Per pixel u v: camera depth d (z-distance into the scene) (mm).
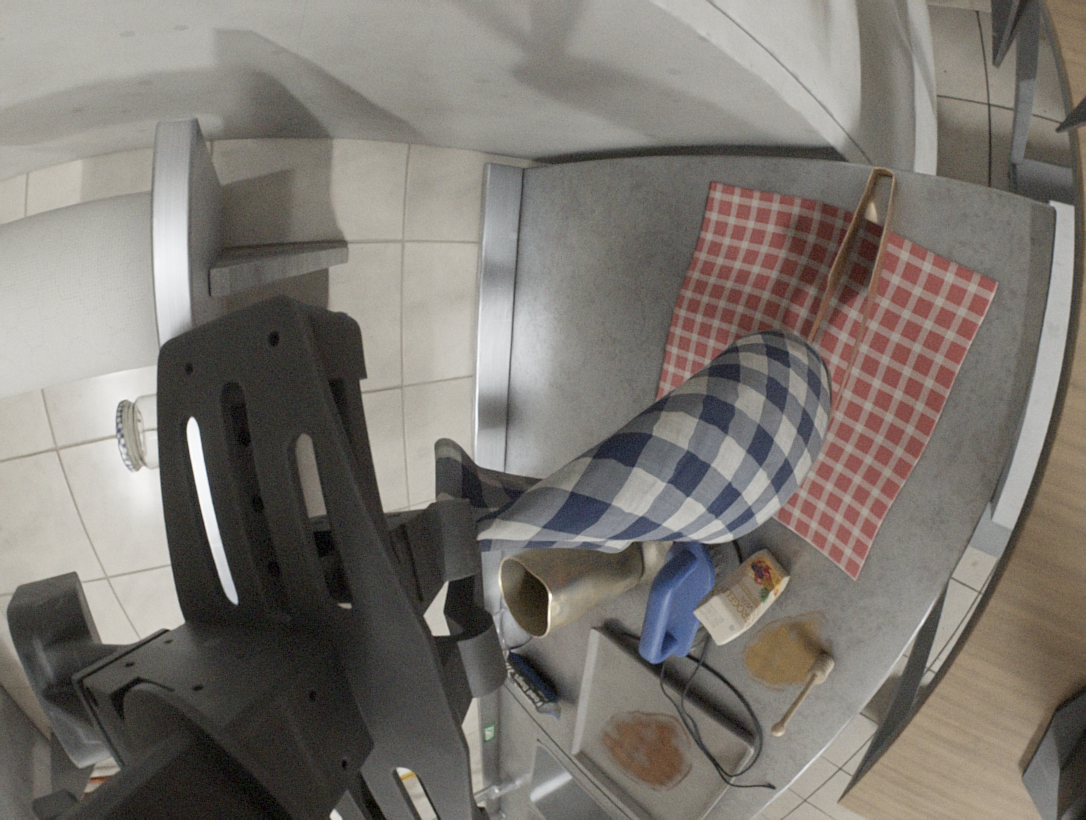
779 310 357
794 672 376
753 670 418
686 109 296
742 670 431
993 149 598
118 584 404
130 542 412
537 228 602
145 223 163
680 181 411
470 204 593
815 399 287
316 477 579
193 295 165
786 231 336
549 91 294
